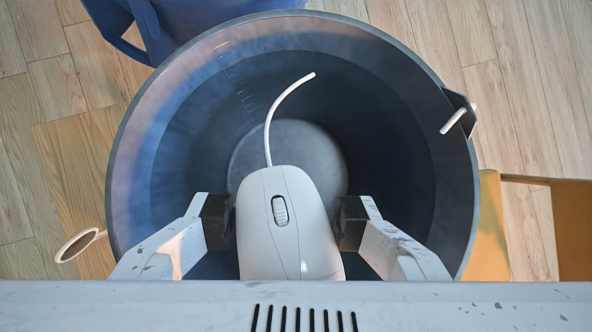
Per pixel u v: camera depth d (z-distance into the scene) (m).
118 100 1.140
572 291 0.060
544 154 1.273
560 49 1.263
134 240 0.214
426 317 0.053
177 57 0.198
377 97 0.271
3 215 1.122
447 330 0.051
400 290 0.058
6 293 0.053
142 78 1.143
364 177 0.390
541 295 0.059
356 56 0.234
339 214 0.103
